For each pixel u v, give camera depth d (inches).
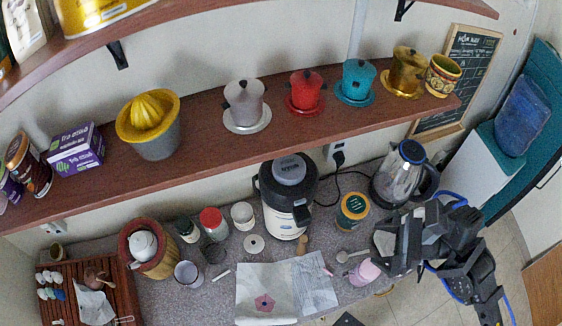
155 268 27.37
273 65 22.77
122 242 28.42
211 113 20.56
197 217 37.17
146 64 18.01
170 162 17.82
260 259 33.76
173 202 34.24
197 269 29.75
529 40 30.41
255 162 18.57
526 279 50.67
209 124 19.87
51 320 21.48
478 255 12.24
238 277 31.96
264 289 31.05
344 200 33.18
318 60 23.87
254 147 18.56
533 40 30.76
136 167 17.55
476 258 12.15
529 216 56.44
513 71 37.21
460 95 36.82
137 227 29.46
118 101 19.40
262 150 18.41
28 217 14.21
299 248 31.93
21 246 28.09
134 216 33.68
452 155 60.67
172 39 17.31
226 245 34.83
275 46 21.19
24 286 24.80
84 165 16.89
